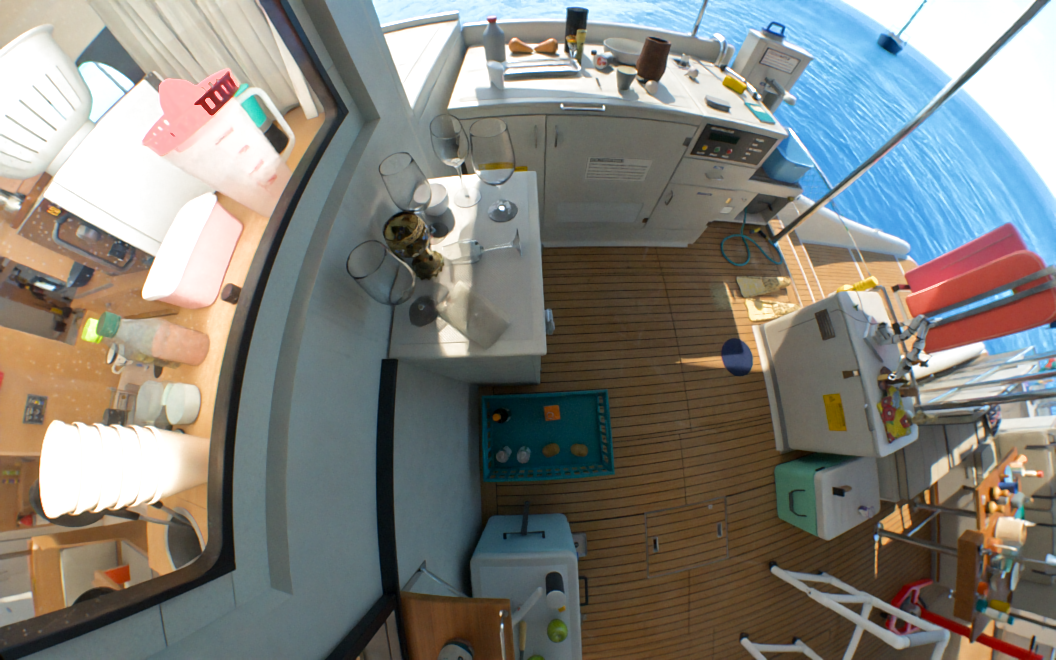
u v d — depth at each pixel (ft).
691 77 3.023
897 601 2.589
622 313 5.118
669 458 4.258
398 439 1.780
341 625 0.793
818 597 2.285
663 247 5.649
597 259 5.500
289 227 1.009
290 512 0.768
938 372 4.695
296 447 0.882
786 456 4.196
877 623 2.611
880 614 2.651
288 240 1.011
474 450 3.970
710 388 4.658
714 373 4.752
